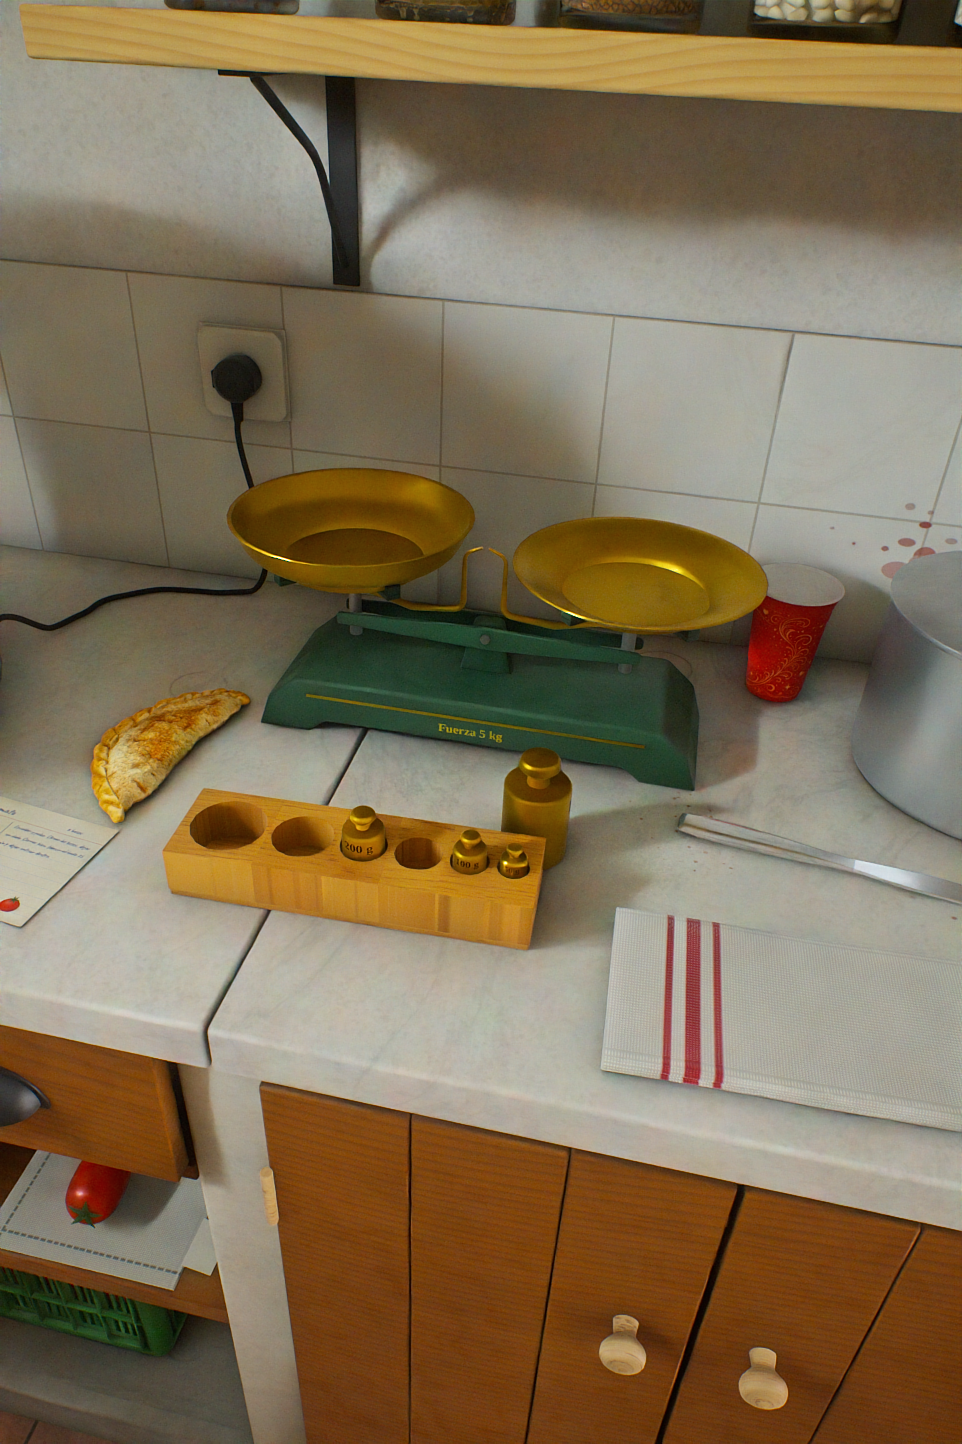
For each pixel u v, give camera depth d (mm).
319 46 595
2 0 843
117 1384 1163
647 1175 614
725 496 937
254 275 924
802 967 652
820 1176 565
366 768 829
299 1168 692
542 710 815
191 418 1006
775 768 852
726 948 660
